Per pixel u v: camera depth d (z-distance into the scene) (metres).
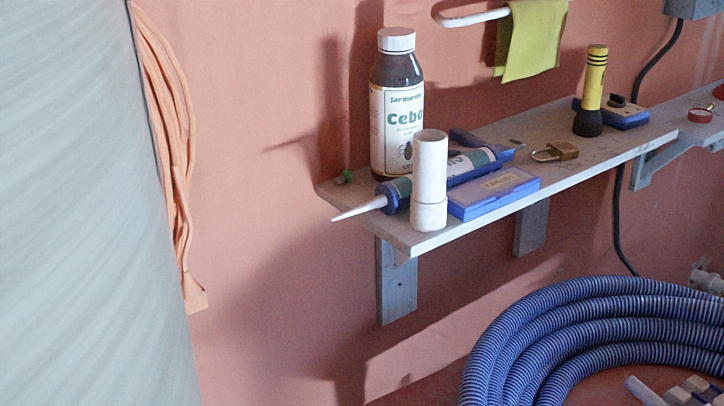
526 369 1.233
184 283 0.951
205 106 0.976
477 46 1.262
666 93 1.737
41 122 0.230
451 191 1.067
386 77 1.158
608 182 1.733
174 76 0.931
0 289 0.218
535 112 1.408
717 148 1.990
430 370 1.573
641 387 1.202
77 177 0.253
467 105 1.306
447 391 1.307
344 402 1.427
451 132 1.273
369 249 1.295
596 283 1.373
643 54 1.605
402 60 1.165
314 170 1.141
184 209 0.934
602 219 1.786
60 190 0.243
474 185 1.083
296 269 1.202
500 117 1.379
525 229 1.551
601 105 1.351
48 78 0.233
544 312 1.324
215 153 1.015
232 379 1.210
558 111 1.410
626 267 1.977
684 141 1.649
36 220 0.231
